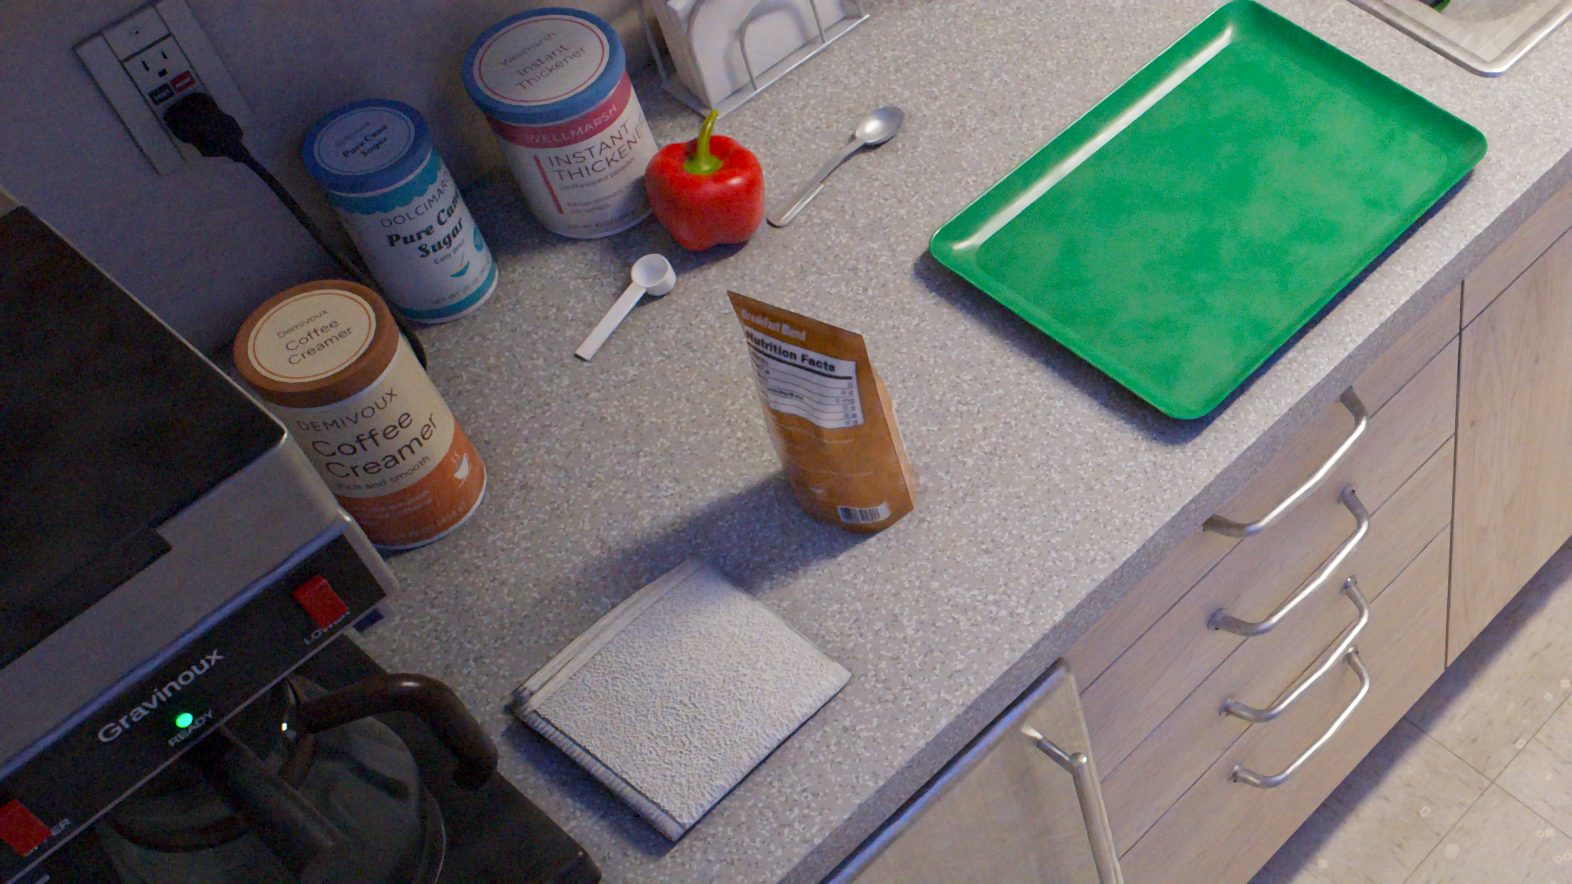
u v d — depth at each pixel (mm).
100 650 884
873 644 1388
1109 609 1456
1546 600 2505
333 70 1459
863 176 1627
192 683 932
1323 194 1634
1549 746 2392
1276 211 1621
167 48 1346
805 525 1440
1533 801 2351
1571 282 1955
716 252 1576
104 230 1385
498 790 1261
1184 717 1765
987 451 1483
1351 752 2162
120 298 938
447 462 1391
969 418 1498
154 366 918
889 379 1515
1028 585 1420
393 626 1379
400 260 1468
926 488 1462
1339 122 1680
